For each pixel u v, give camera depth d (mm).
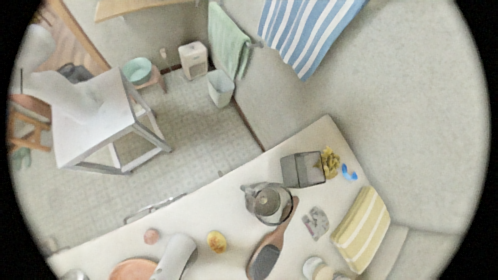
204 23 1020
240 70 799
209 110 1219
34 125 631
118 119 480
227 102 1208
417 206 268
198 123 1153
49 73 253
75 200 681
